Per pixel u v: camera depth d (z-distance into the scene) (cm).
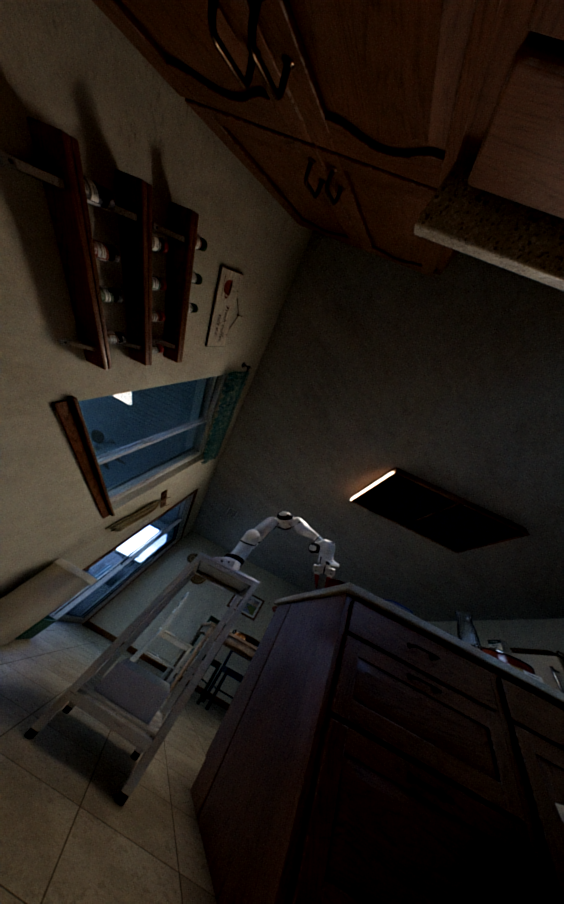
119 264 69.5
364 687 73.9
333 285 141.3
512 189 20.4
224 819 67.1
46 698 95.3
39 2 37.0
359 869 49.1
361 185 56.8
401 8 23.5
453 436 172.7
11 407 73.5
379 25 25.5
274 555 439.1
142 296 74.2
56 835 47.6
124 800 64.7
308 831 50.5
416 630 96.2
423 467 198.9
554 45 11.7
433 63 26.9
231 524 421.4
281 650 108.8
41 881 39.4
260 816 59.0
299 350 174.2
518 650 222.6
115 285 72.5
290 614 128.5
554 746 78.3
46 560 149.6
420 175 45.0
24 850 42.2
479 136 19.4
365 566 340.6
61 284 62.5
